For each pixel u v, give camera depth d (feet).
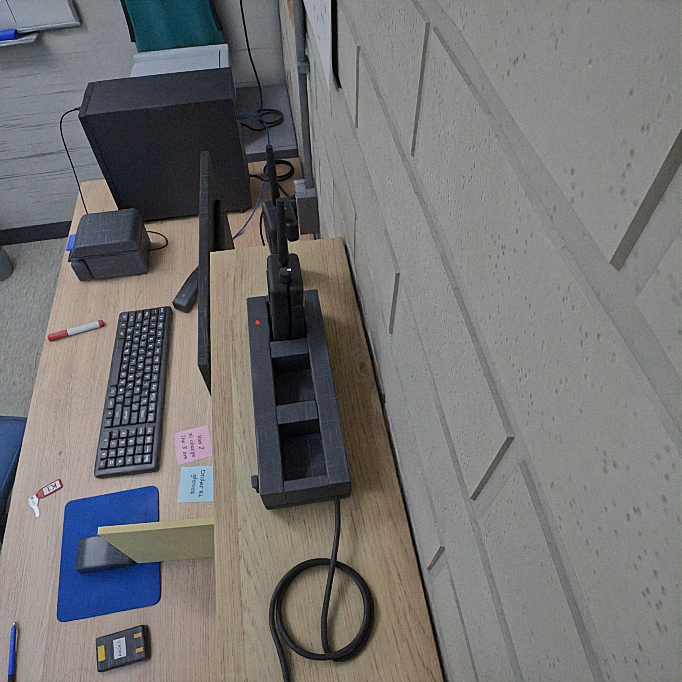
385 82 1.273
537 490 0.723
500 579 0.897
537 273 0.628
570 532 0.625
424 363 1.263
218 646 1.502
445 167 0.915
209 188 3.109
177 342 4.108
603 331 0.506
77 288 4.462
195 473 3.460
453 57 0.810
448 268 0.990
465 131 0.796
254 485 1.664
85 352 4.056
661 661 0.467
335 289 2.333
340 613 1.555
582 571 0.605
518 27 0.577
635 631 0.506
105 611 2.941
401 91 1.136
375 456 1.859
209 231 2.881
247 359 2.112
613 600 0.543
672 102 0.368
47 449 3.564
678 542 0.430
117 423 3.608
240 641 1.510
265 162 5.511
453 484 1.126
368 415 1.957
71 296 4.408
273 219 2.039
